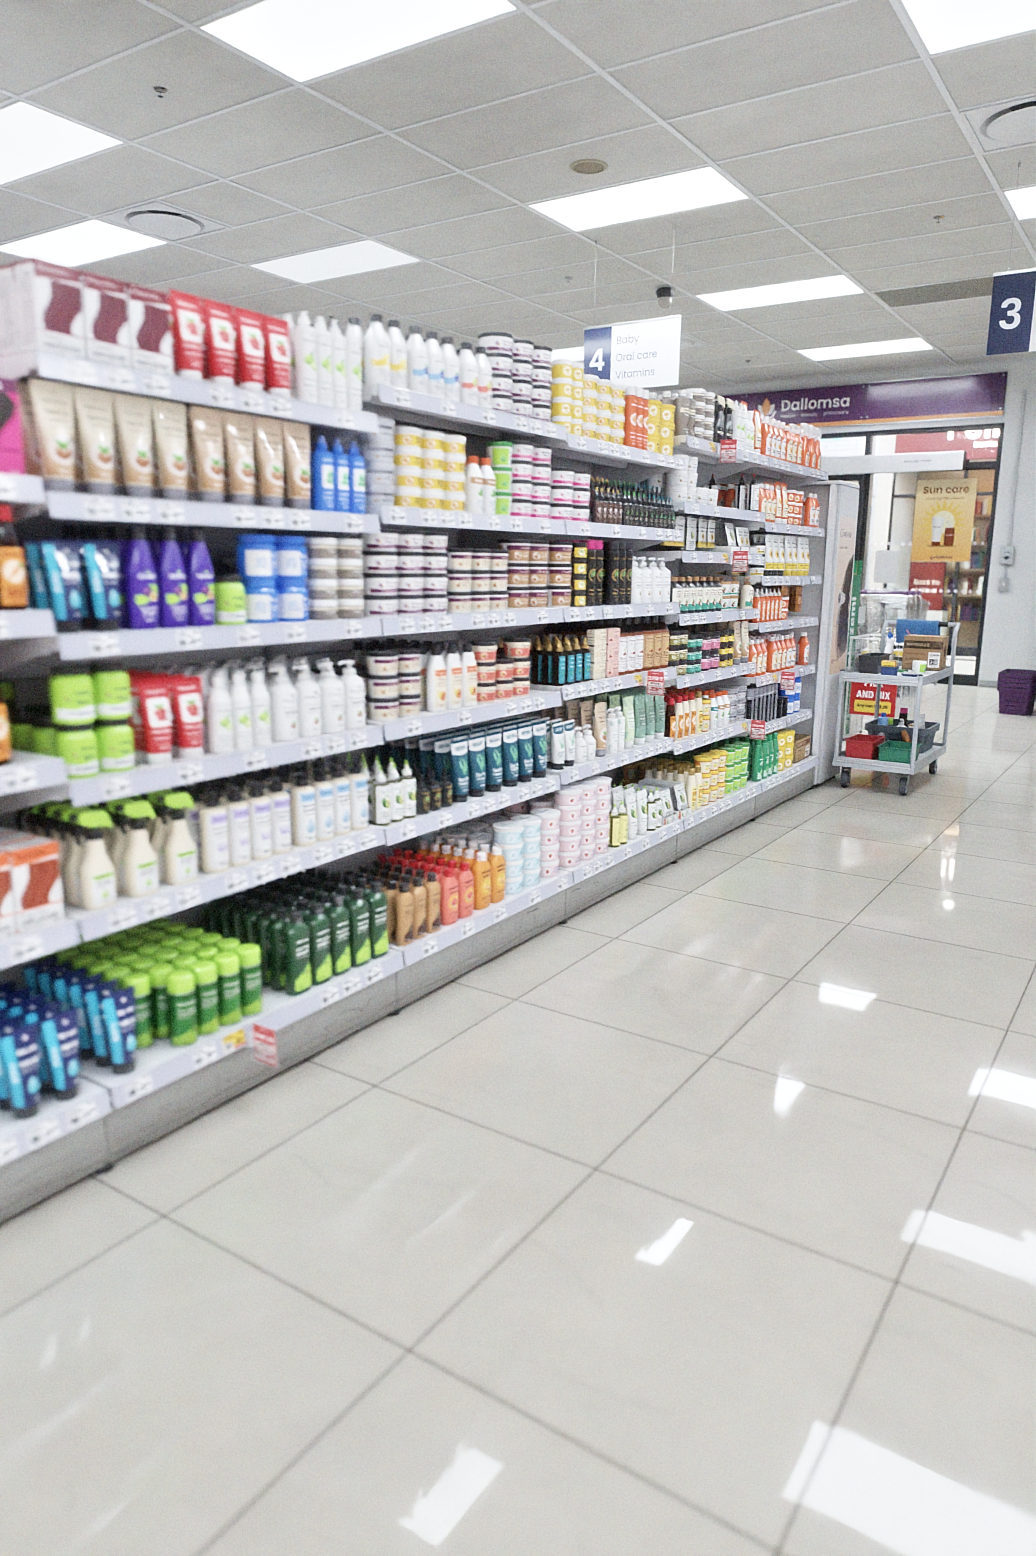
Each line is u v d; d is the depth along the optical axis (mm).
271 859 2402
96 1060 2108
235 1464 1405
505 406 2992
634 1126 2265
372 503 2604
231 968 2280
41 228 6582
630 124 4923
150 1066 2116
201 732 2209
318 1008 2496
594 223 6332
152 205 6114
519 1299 1727
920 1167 2123
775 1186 2051
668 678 4073
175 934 2461
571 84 4522
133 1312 1686
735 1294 1745
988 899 3859
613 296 8068
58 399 1868
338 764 2607
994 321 5479
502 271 7416
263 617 2319
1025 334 5410
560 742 3490
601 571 3575
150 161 5453
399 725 2724
